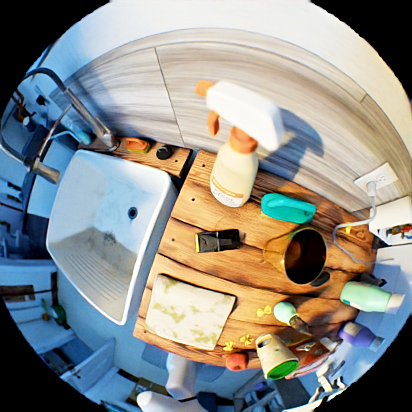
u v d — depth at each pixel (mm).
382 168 113
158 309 278
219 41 88
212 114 123
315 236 194
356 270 274
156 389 590
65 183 426
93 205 659
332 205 330
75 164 455
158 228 393
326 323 242
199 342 253
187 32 77
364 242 294
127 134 403
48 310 666
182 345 257
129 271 632
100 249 659
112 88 191
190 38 88
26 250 808
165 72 155
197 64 134
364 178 171
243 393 574
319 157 219
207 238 309
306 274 191
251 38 73
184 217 335
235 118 105
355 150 144
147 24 56
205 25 68
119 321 286
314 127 165
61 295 1012
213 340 256
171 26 68
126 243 666
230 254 314
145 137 397
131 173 489
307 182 320
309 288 282
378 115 56
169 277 305
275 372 121
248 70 125
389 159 88
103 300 344
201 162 366
